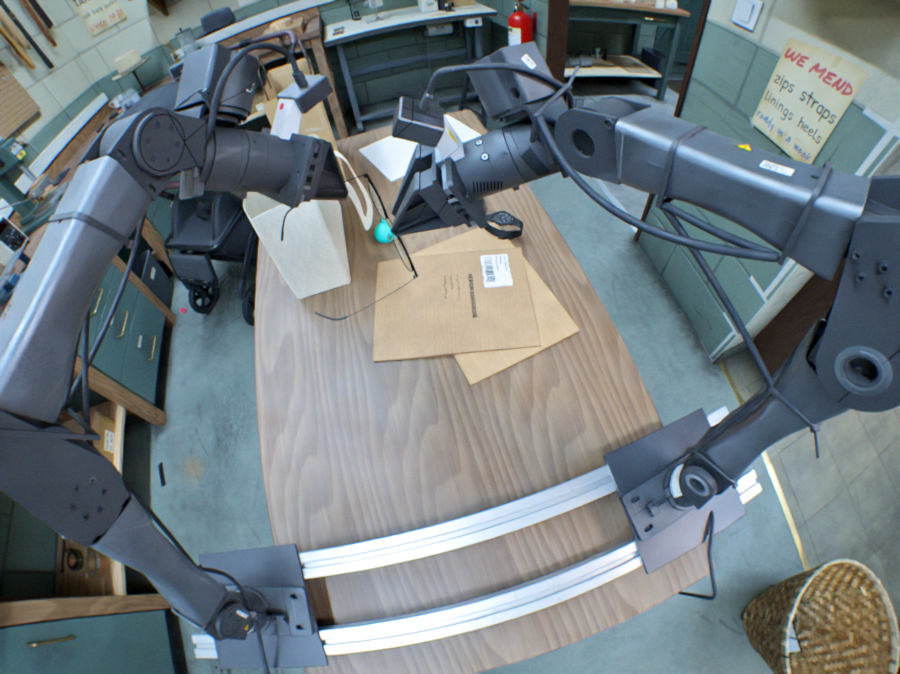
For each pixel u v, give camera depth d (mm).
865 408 137
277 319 713
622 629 930
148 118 173
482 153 331
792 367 197
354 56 2260
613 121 219
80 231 152
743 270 1058
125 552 193
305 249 629
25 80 1022
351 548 463
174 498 1265
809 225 137
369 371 641
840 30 416
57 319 146
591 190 237
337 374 643
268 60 1697
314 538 508
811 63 514
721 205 185
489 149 328
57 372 149
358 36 1740
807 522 964
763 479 1094
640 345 1444
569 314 661
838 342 142
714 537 1031
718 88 844
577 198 1888
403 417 596
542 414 579
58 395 150
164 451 1374
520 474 537
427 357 644
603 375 600
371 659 409
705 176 183
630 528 475
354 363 650
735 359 1361
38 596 720
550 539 484
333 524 518
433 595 458
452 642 419
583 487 486
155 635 835
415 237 782
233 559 449
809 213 133
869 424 1085
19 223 1046
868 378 134
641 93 2591
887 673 440
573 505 469
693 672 793
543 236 756
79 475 158
